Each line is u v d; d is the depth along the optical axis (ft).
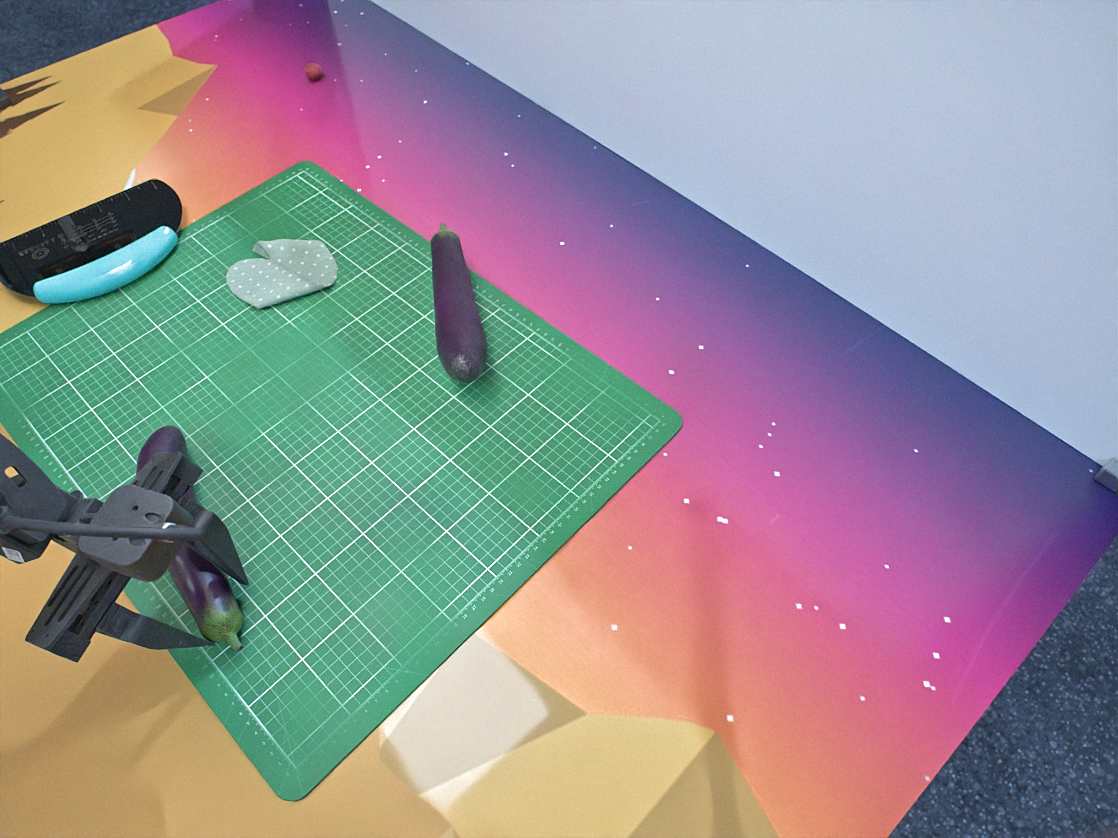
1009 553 1.960
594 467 2.143
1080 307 1.902
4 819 1.643
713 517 2.049
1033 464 2.117
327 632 1.877
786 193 2.452
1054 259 1.886
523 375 2.346
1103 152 1.663
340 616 1.901
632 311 2.505
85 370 2.405
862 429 2.205
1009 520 2.016
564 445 2.189
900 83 1.942
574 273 2.618
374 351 2.420
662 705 1.761
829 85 2.106
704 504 2.073
